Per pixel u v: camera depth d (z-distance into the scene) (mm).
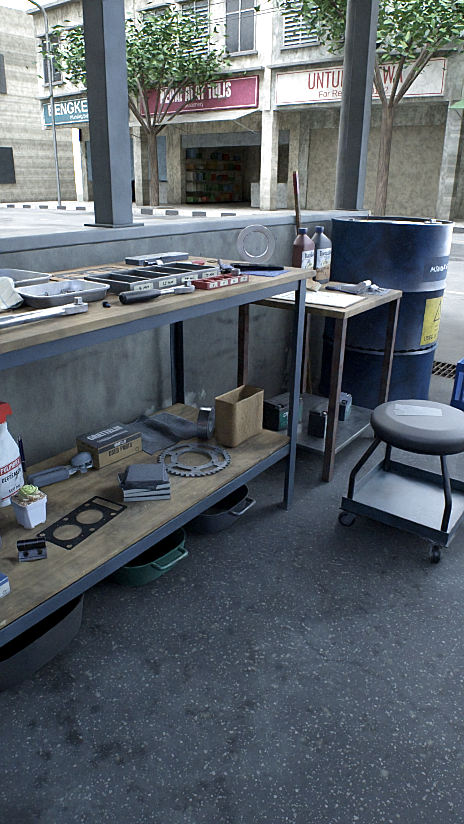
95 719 1142
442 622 1413
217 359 2336
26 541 1210
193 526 1771
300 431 2219
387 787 1010
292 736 1112
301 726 1134
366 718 1151
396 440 1597
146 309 1108
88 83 1642
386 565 1630
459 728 1125
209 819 955
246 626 1400
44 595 1115
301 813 966
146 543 1332
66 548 1260
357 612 1448
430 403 1765
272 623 1410
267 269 1604
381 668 1276
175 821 951
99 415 1877
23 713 1149
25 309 1094
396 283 2490
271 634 1375
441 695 1204
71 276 1448
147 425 1886
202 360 2256
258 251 2383
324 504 1940
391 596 1505
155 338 2004
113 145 1683
